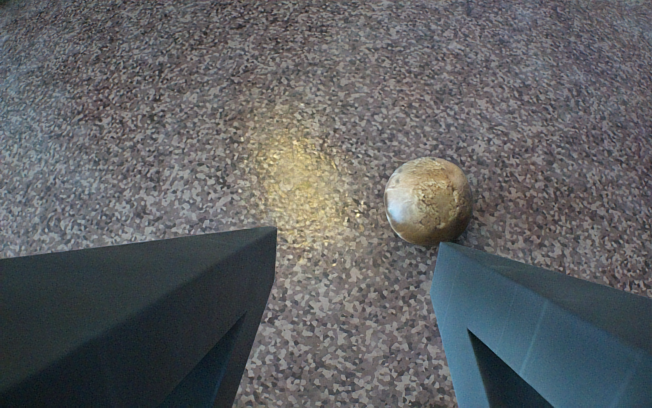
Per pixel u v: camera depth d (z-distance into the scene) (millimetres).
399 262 279
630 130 325
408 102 341
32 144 337
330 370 249
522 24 385
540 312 51
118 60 379
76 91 363
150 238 293
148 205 305
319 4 403
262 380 247
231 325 63
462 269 74
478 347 68
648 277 266
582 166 309
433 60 363
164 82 362
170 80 362
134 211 303
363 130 329
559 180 304
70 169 323
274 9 401
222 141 329
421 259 280
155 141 332
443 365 248
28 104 360
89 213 303
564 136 323
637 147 317
